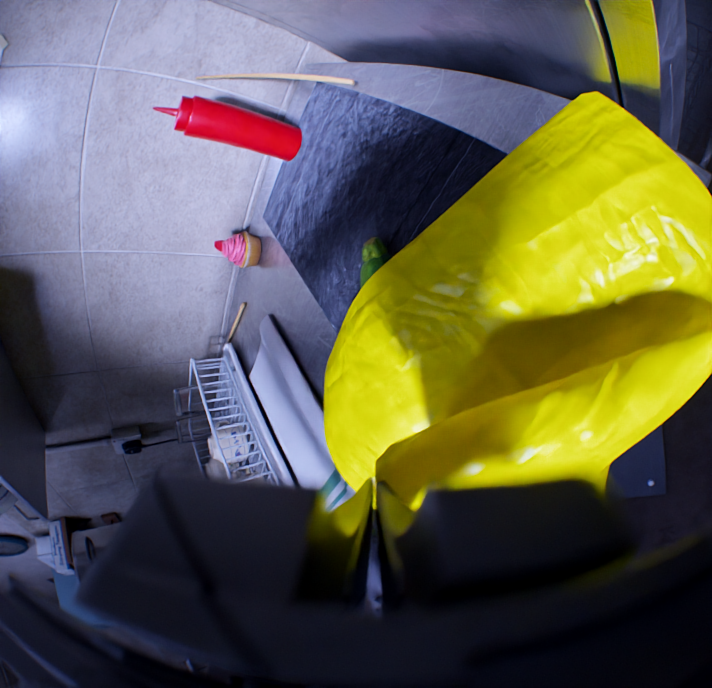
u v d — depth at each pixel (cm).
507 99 16.1
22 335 36.9
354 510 7.7
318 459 39.3
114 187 33.8
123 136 29.3
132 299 48.9
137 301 49.9
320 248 34.8
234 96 34.1
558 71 12.7
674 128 11.5
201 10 21.3
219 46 26.9
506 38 12.4
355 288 30.6
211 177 42.2
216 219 48.3
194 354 68.1
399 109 23.2
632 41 5.9
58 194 28.4
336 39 25.1
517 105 15.7
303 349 40.5
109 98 24.1
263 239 48.0
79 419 58.2
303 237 37.5
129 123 28.5
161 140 33.2
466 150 19.3
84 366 50.8
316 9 18.0
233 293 62.4
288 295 42.5
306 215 36.6
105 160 30.1
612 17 5.3
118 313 48.8
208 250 51.8
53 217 30.0
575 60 10.4
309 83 34.5
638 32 5.1
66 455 62.2
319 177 33.7
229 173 43.4
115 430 67.8
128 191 35.6
